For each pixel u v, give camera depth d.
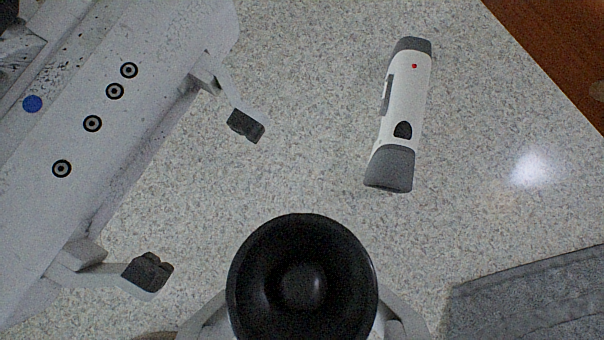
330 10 0.355
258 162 0.327
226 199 0.321
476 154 0.325
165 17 0.140
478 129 0.329
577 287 0.297
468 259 0.307
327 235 0.066
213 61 0.148
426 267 0.307
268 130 0.333
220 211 0.319
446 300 0.301
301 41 0.349
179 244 0.315
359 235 0.313
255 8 0.357
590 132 0.326
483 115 0.332
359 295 0.063
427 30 0.349
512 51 0.343
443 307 0.300
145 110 0.135
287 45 0.349
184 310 0.304
